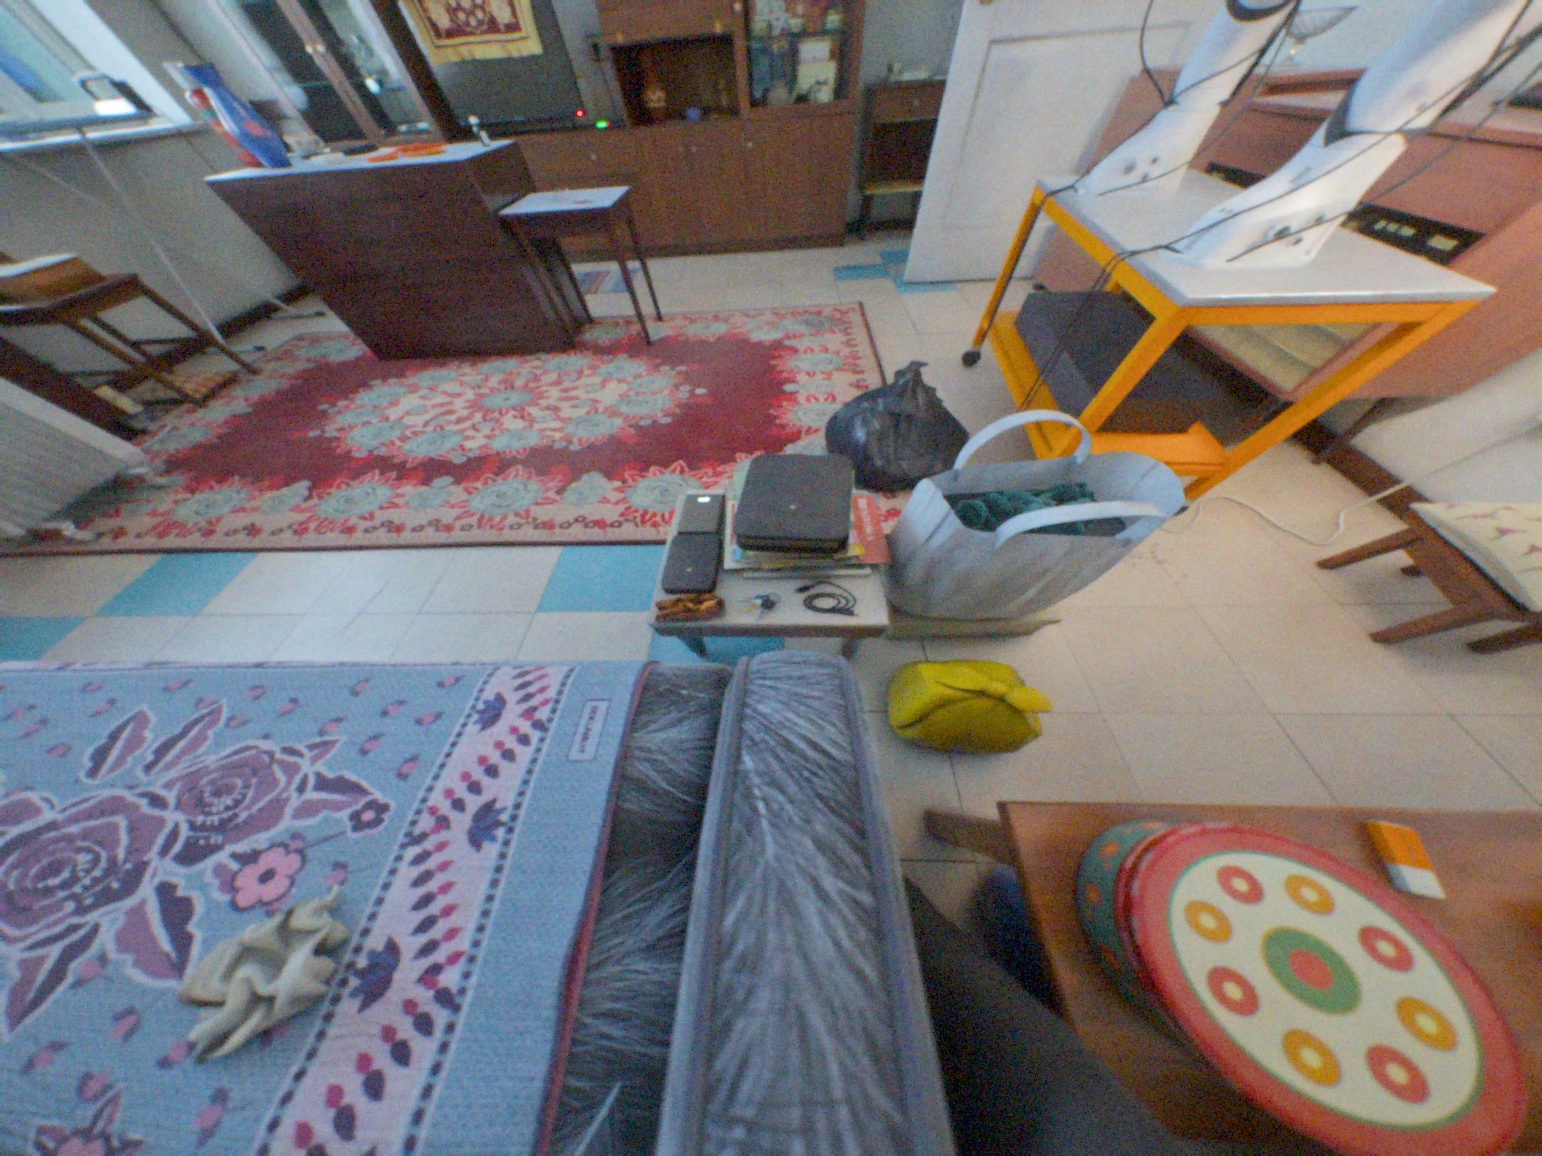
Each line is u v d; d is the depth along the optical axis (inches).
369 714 18.31
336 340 85.69
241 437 63.46
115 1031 12.45
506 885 13.99
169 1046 12.19
